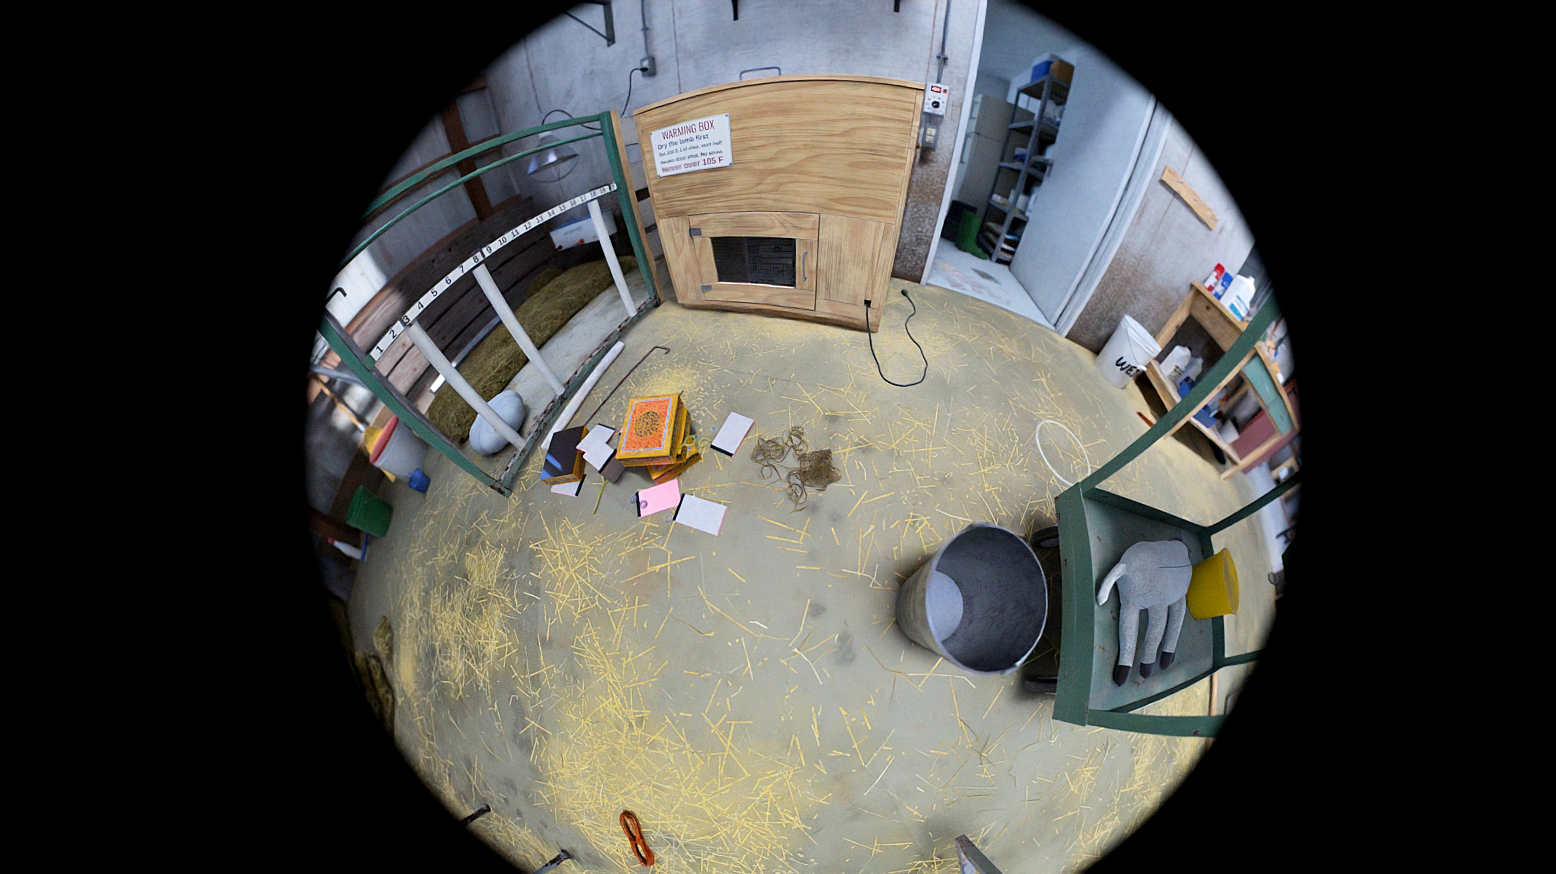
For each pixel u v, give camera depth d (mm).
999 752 344
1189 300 534
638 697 430
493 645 410
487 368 919
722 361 973
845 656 508
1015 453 783
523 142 659
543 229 1347
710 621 541
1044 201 1132
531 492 678
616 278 908
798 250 834
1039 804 221
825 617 554
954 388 926
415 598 381
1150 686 210
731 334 1063
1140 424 908
